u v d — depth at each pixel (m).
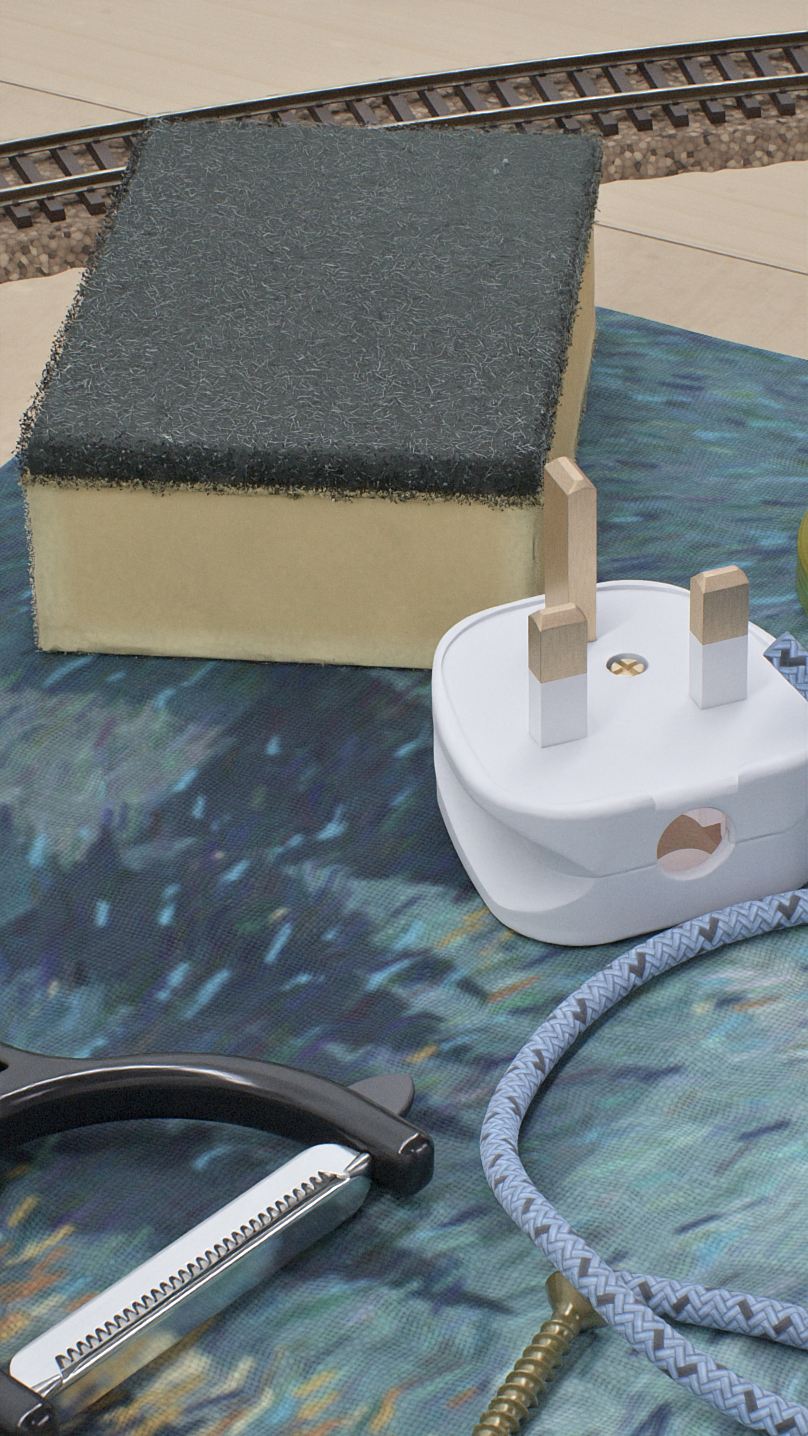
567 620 0.508
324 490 0.556
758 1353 0.452
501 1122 0.478
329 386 0.569
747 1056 0.499
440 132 0.635
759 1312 0.451
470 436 0.556
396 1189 0.474
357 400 0.565
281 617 0.569
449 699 0.525
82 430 0.560
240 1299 0.465
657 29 0.751
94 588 0.570
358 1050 0.502
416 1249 0.471
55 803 0.548
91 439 0.558
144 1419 0.449
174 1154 0.487
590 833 0.505
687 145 0.702
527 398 0.565
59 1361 0.444
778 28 0.750
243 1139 0.488
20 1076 0.481
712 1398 0.440
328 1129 0.477
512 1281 0.466
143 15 0.762
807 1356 0.452
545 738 0.516
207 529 0.562
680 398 0.635
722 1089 0.494
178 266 0.600
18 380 0.647
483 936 0.520
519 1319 0.461
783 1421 0.437
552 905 0.513
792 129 0.706
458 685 0.528
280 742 0.558
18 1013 0.510
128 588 0.569
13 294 0.671
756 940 0.518
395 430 0.558
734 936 0.515
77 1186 0.482
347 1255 0.470
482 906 0.525
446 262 0.597
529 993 0.510
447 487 0.553
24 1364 0.444
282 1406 0.450
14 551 0.601
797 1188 0.477
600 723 0.520
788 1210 0.474
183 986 0.514
